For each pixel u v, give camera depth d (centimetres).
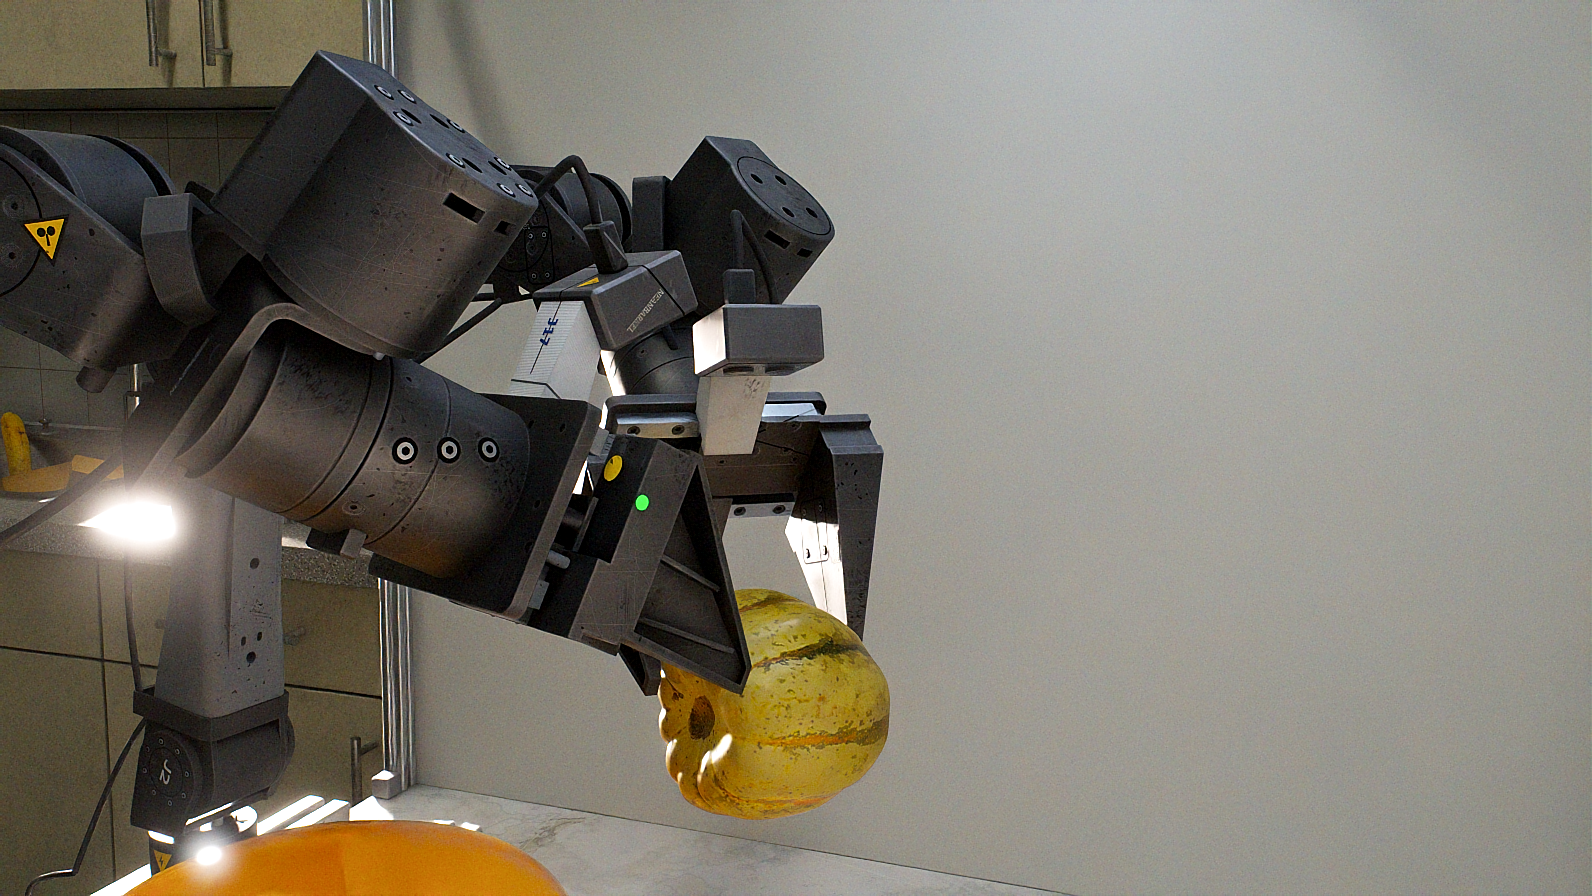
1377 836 100.3
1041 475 104.8
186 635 86.1
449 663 124.7
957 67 102.9
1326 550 98.9
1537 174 91.5
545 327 51.3
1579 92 90.1
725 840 116.9
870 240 106.8
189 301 41.7
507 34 114.6
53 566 185.2
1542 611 94.8
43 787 190.9
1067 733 106.8
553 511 45.6
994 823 109.7
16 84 207.5
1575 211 91.0
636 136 112.0
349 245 40.4
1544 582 94.5
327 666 173.9
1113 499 103.3
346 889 49.9
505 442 47.1
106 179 43.4
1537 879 97.2
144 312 42.1
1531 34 90.5
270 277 42.4
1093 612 104.9
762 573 113.4
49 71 205.4
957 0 102.2
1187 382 100.4
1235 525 100.7
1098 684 105.5
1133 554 103.4
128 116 241.6
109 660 185.3
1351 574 98.5
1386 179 94.4
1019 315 103.8
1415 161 93.7
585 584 45.3
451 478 45.4
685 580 50.5
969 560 107.6
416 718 126.6
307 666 174.8
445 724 125.7
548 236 69.4
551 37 113.3
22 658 189.0
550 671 121.3
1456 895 99.1
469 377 120.1
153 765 88.3
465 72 116.3
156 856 90.1
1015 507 105.8
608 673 119.4
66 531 178.5
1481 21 91.4
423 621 125.0
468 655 123.9
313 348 42.7
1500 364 93.6
